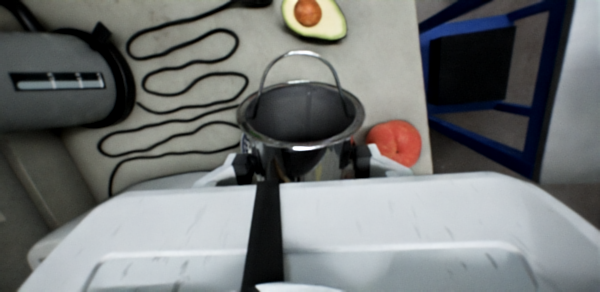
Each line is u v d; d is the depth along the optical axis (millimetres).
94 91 383
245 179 155
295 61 392
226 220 97
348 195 102
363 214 92
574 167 387
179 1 389
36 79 314
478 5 549
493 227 81
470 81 876
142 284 79
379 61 374
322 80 395
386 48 367
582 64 344
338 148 129
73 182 510
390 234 83
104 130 484
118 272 84
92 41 388
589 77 348
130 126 473
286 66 397
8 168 442
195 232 93
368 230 85
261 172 147
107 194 534
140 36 415
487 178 101
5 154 435
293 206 100
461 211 88
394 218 89
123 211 108
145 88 440
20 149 440
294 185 112
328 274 75
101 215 107
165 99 445
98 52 401
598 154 377
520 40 1083
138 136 477
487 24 901
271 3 371
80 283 79
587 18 328
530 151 415
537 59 1097
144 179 507
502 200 90
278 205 94
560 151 383
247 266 66
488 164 1267
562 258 68
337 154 132
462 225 83
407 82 378
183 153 468
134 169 503
